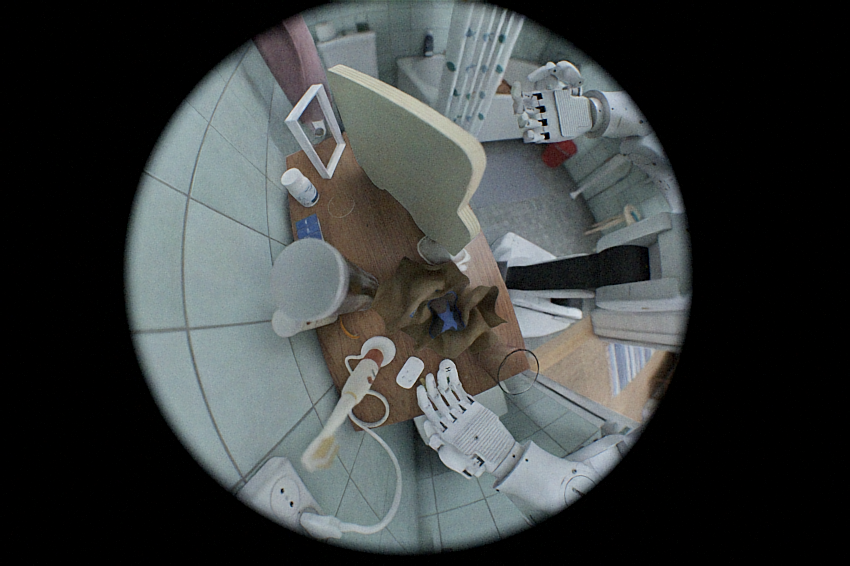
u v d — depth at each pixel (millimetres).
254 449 107
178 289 101
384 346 303
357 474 225
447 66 580
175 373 76
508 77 1100
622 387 1001
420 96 884
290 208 368
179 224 111
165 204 94
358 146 280
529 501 93
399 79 1026
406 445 538
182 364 85
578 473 91
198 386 91
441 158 153
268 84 329
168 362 74
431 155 161
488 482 359
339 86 168
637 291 241
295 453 149
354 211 364
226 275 165
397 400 303
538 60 943
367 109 172
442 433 196
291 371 220
